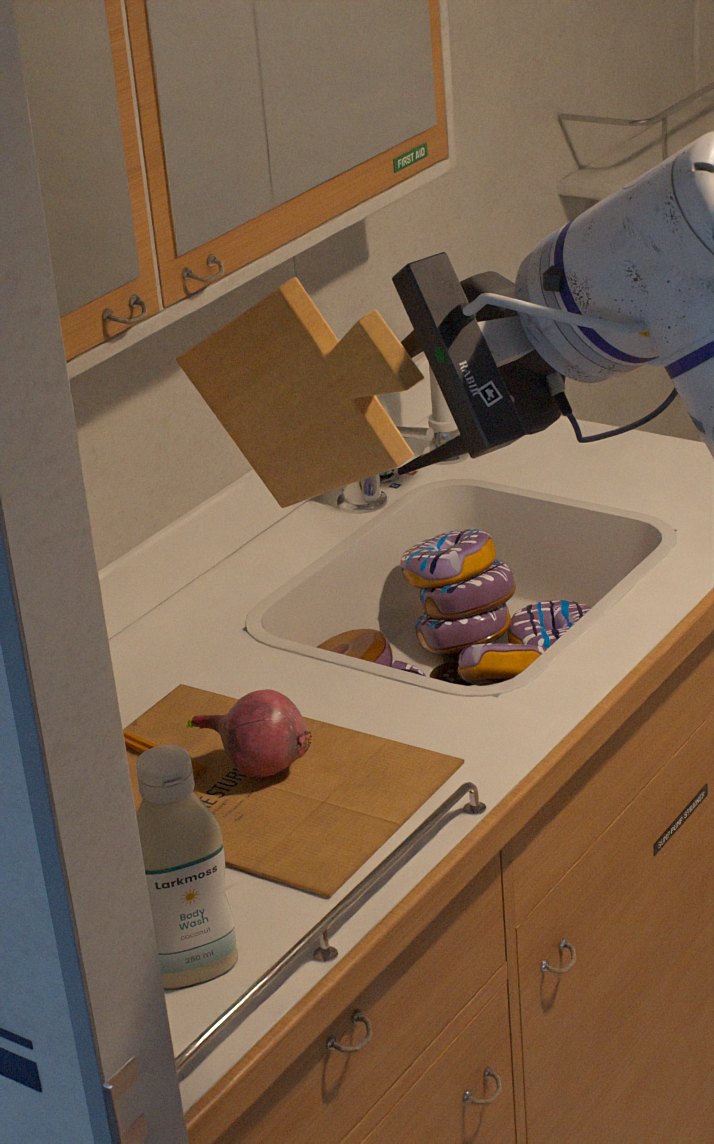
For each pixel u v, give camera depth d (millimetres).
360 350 1393
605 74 2635
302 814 1708
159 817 1462
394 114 2000
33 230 972
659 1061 2182
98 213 1672
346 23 1904
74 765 1079
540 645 2105
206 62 1747
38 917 1124
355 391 1442
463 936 1738
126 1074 1173
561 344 1276
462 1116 1807
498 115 2435
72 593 1050
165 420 2024
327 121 1910
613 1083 2086
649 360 1285
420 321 1283
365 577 2161
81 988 1124
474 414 1269
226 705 1870
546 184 2564
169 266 1766
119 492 1987
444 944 1712
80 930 1111
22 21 1555
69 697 1064
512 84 2447
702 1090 2314
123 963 1150
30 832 1094
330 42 1889
